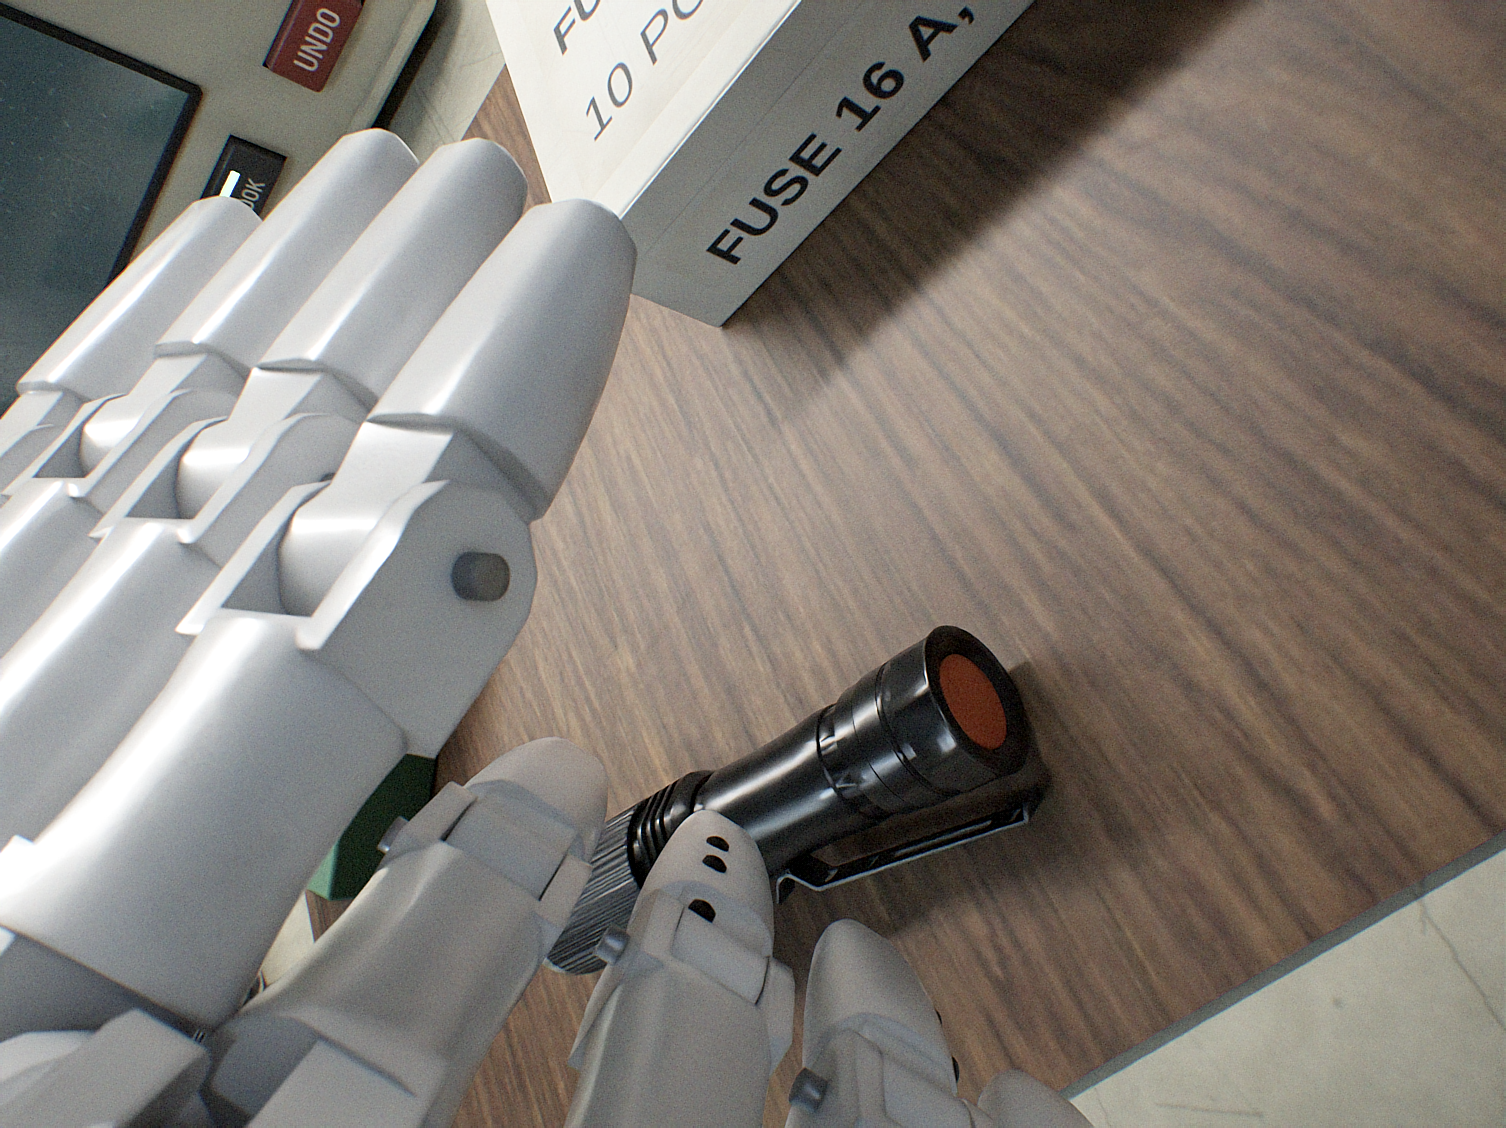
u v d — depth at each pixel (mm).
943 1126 90
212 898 57
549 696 237
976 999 158
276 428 82
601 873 183
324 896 247
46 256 315
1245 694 138
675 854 113
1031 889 154
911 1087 92
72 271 321
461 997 68
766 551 198
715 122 172
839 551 187
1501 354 124
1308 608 135
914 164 187
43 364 111
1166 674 145
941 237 181
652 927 91
